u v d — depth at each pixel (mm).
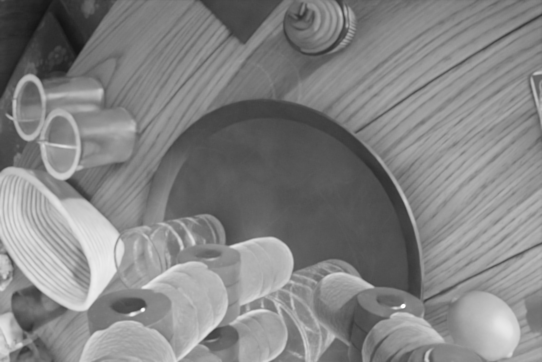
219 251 156
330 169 458
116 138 556
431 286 474
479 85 371
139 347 106
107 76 521
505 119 375
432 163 420
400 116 412
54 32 838
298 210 493
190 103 493
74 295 626
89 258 549
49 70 865
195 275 141
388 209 453
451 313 427
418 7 358
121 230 620
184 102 495
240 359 176
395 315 163
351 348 178
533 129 369
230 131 483
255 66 444
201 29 446
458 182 418
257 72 446
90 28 783
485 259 439
